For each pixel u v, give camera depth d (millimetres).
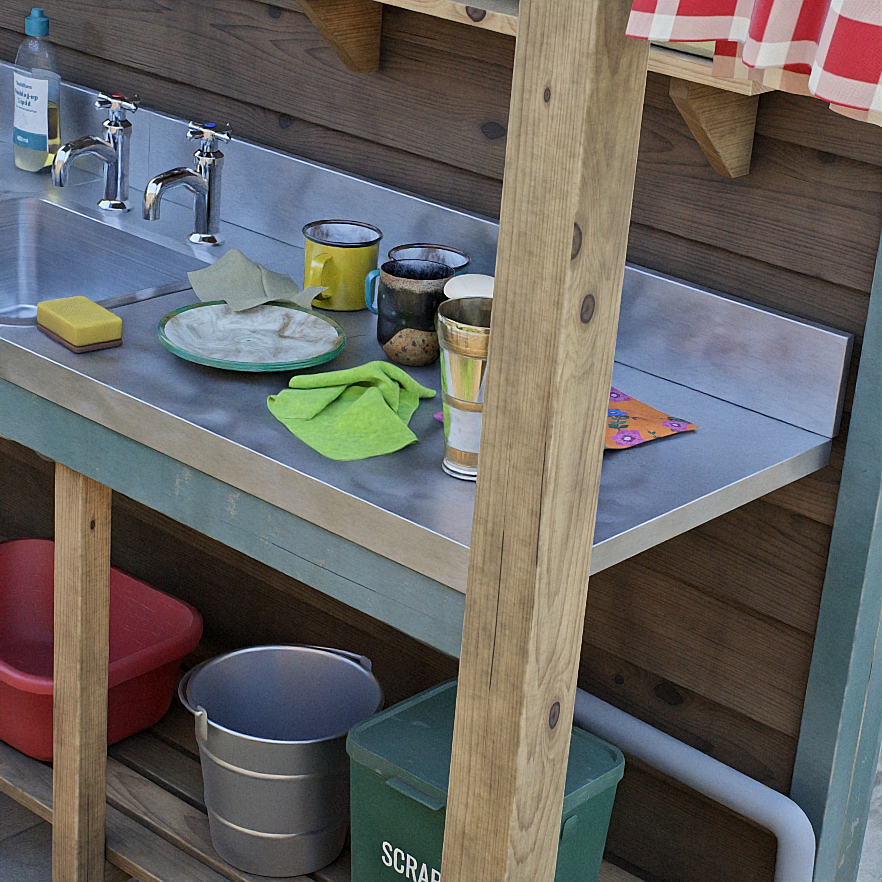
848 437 2141
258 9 2595
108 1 2771
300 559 2005
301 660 2513
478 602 1650
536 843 1724
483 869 1720
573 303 1525
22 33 2916
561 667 1668
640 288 2265
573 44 1458
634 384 2252
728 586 2308
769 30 1331
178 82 2726
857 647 2204
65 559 2288
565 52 1464
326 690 2512
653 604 2395
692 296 2222
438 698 2303
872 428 2119
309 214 2578
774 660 2299
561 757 1712
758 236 2174
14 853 2915
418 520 1890
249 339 2268
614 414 2153
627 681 2452
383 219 2496
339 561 1969
